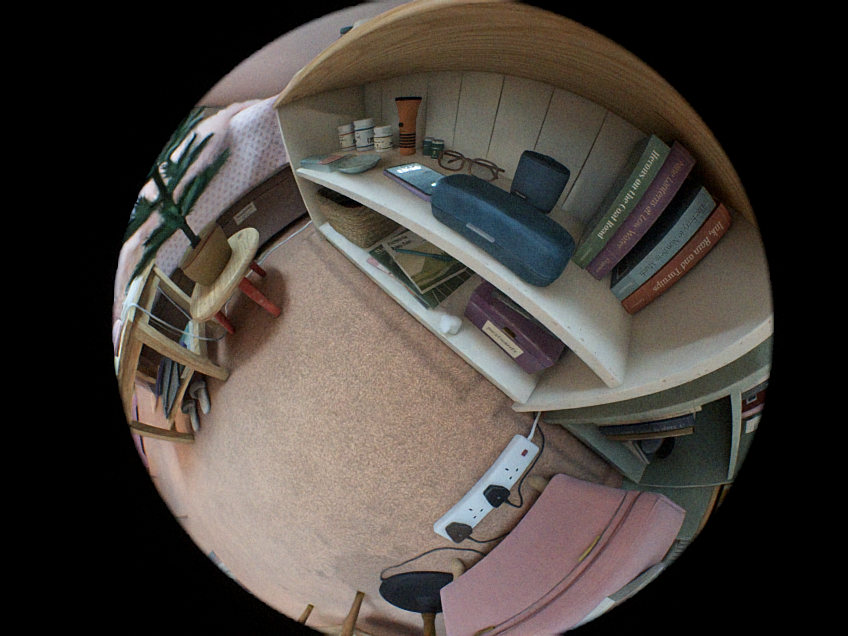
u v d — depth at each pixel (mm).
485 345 415
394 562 206
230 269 264
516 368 397
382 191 240
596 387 186
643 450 245
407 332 485
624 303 185
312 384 399
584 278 198
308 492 271
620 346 161
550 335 327
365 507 284
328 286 524
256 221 454
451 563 208
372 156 288
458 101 211
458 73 144
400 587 136
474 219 166
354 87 209
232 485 182
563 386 272
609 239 155
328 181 265
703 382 61
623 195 103
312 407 375
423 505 305
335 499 279
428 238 214
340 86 165
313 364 421
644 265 135
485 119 225
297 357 422
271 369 394
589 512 120
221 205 246
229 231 361
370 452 351
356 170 260
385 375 433
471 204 158
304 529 205
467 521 265
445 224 202
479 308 375
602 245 162
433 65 112
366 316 493
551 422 384
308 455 319
